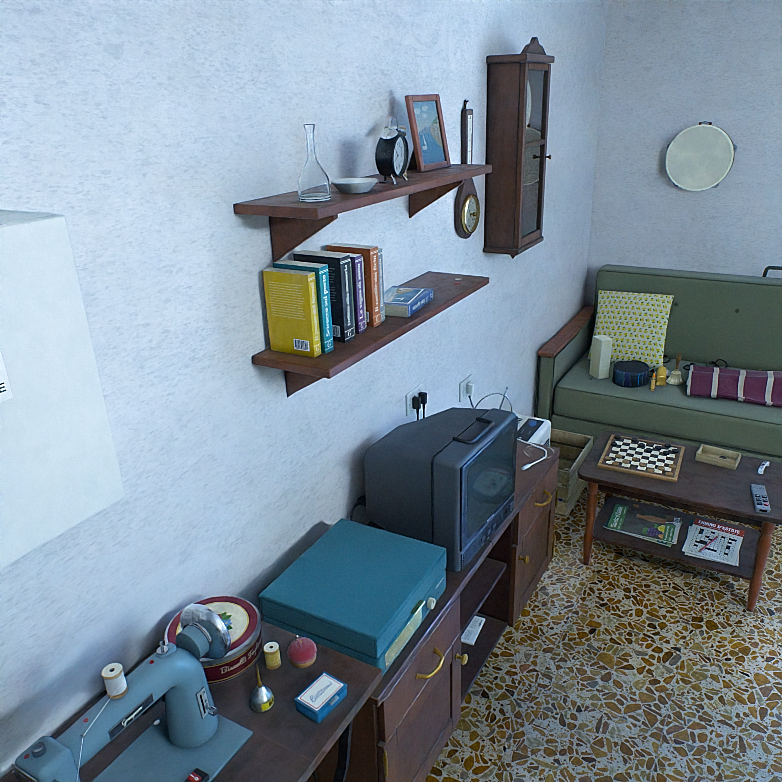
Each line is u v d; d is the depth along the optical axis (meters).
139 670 1.141
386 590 1.627
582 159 3.652
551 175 3.256
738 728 2.140
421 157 1.910
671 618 2.591
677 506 2.605
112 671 1.081
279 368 1.569
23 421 0.972
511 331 3.141
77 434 1.053
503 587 2.337
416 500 1.874
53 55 1.074
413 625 1.656
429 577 1.700
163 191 1.303
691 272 3.722
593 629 2.551
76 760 1.016
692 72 3.501
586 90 3.506
